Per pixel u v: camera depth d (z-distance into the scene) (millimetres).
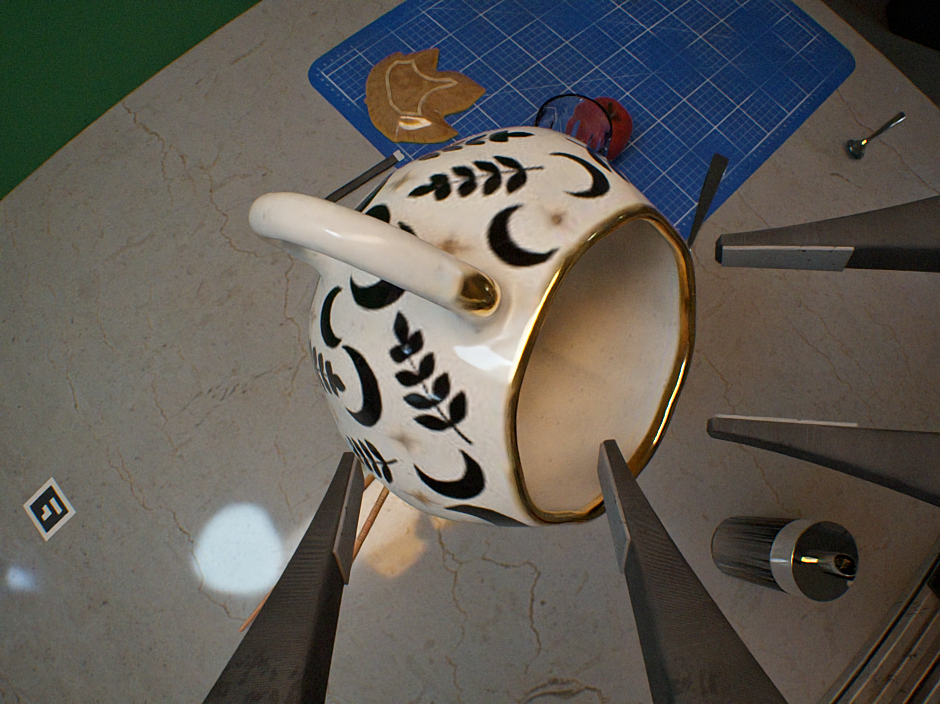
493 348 127
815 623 514
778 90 665
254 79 642
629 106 647
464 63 653
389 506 532
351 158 619
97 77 581
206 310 572
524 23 672
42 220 591
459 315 116
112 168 609
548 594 517
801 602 519
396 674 495
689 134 641
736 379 573
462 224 134
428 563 521
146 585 504
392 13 669
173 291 576
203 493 528
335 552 143
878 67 690
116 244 586
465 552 524
